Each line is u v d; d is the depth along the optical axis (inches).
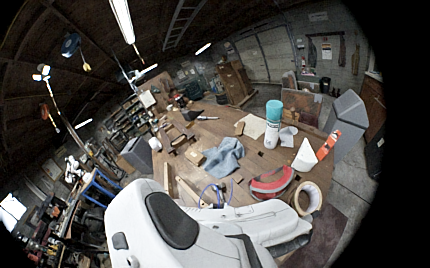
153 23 34.89
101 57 36.48
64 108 34.07
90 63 31.85
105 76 65.78
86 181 27.55
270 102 8.00
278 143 9.54
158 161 22.42
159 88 61.74
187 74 164.63
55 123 28.10
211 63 171.48
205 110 34.64
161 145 28.18
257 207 2.28
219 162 13.94
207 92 169.21
